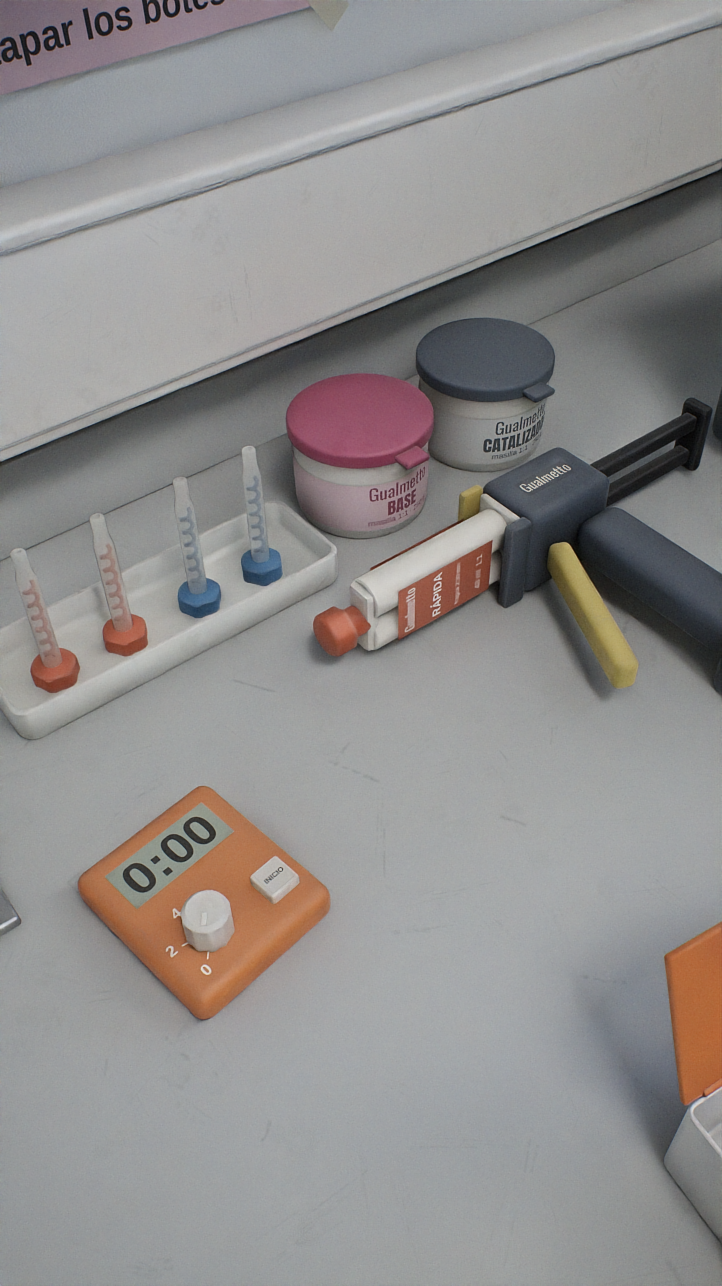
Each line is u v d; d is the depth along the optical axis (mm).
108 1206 377
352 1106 400
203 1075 409
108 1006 429
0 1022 425
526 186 658
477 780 503
